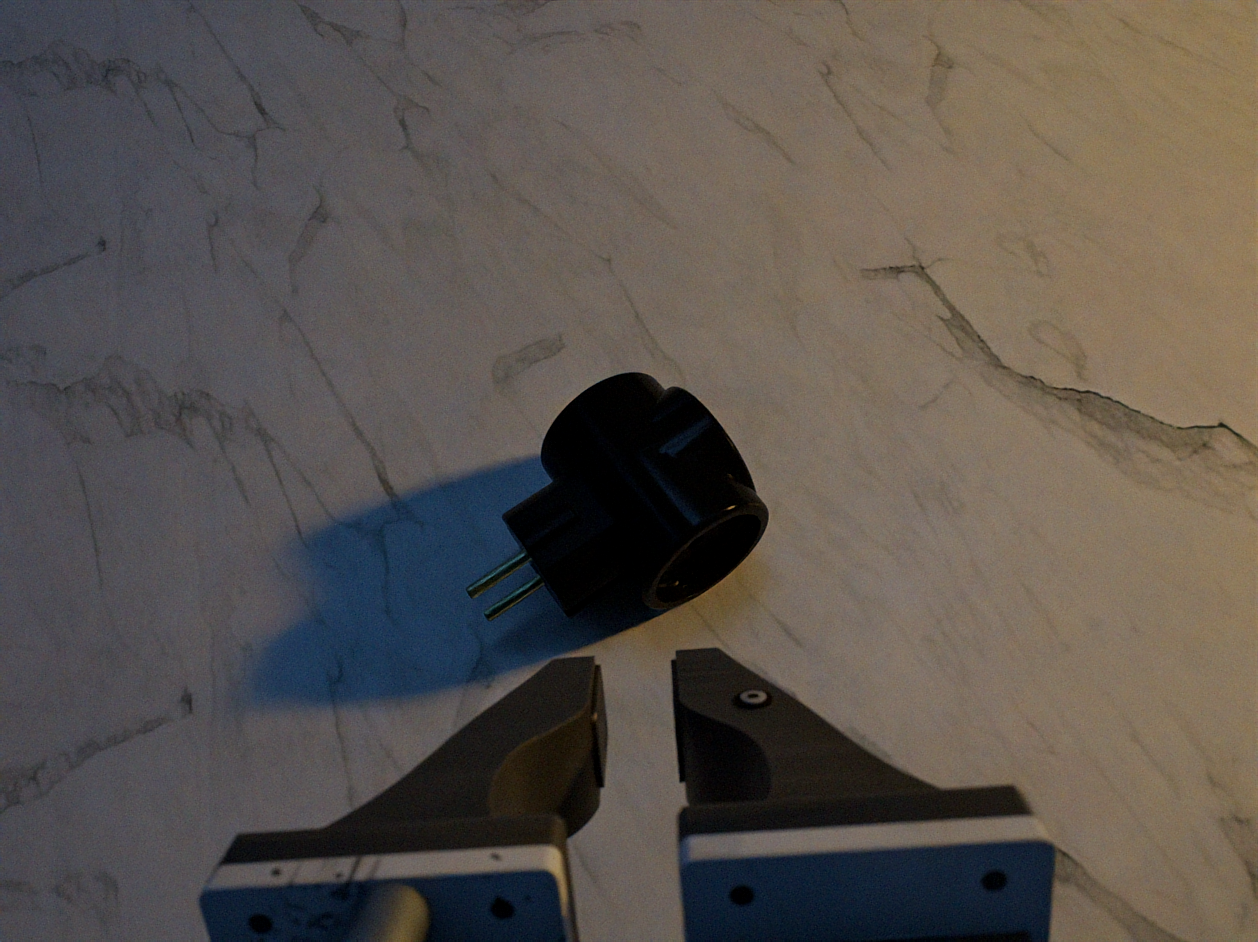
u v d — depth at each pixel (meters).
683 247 0.373
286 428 0.357
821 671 0.289
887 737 0.278
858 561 0.304
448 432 0.347
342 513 0.337
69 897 0.287
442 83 0.435
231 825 0.291
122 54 0.476
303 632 0.317
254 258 0.399
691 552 0.293
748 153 0.391
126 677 0.318
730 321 0.353
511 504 0.330
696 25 0.431
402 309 0.376
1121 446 0.311
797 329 0.348
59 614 0.332
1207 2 0.397
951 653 0.287
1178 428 0.311
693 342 0.351
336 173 0.417
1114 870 0.255
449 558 0.323
